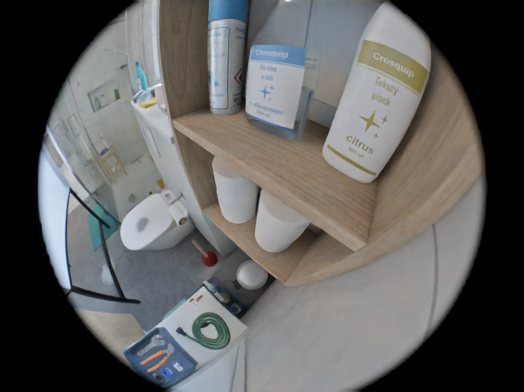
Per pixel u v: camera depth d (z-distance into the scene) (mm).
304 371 57
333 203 117
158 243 742
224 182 289
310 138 193
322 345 78
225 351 280
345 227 102
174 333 312
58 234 230
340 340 68
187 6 85
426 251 54
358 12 74
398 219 67
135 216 753
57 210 281
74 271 511
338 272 134
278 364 90
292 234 255
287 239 272
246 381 79
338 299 129
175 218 541
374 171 120
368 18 73
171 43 121
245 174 150
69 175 814
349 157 128
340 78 168
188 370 198
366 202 122
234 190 302
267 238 294
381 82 70
